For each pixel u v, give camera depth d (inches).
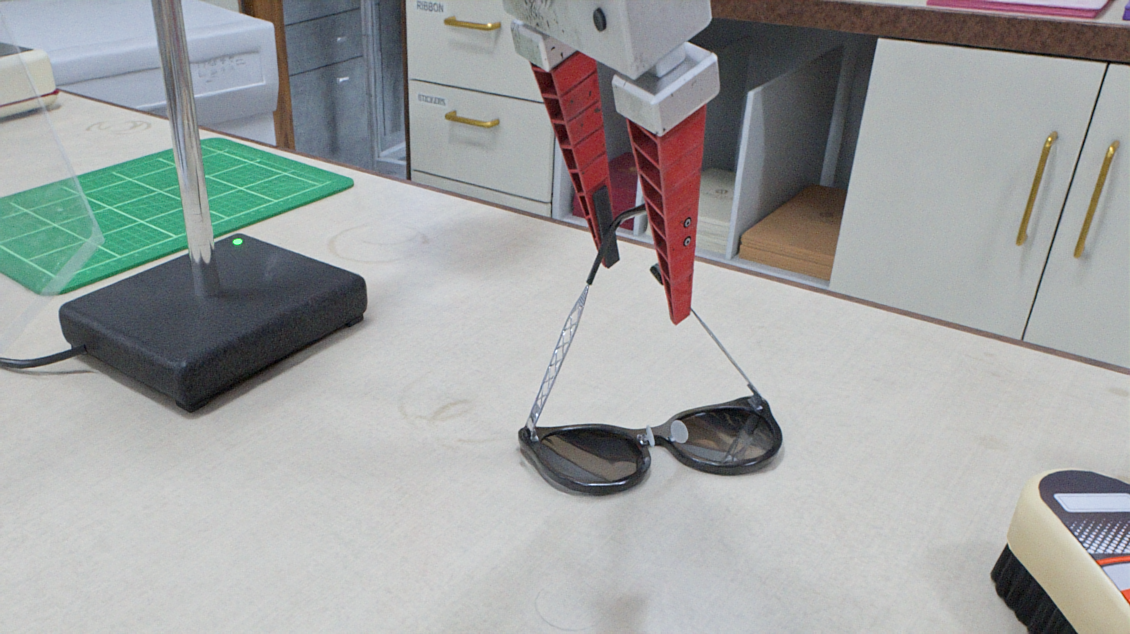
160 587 15.47
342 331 22.77
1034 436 18.29
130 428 19.47
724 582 15.18
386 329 22.79
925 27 58.39
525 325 22.75
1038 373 20.21
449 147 86.32
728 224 74.04
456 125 84.84
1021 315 61.05
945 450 17.99
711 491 17.16
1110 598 12.28
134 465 18.37
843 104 83.51
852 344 21.51
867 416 19.04
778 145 74.82
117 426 19.55
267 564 15.86
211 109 66.91
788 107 74.04
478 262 25.92
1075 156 55.94
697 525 16.38
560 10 13.06
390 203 29.91
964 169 59.97
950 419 18.86
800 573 15.30
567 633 14.36
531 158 80.97
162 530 16.69
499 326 22.75
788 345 21.56
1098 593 12.50
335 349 22.03
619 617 14.60
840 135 84.66
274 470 18.10
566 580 15.33
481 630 14.46
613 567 15.55
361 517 16.83
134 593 15.37
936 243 62.70
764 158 73.41
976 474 17.34
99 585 15.55
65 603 15.22
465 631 14.45
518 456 18.25
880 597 14.79
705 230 75.46
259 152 34.28
